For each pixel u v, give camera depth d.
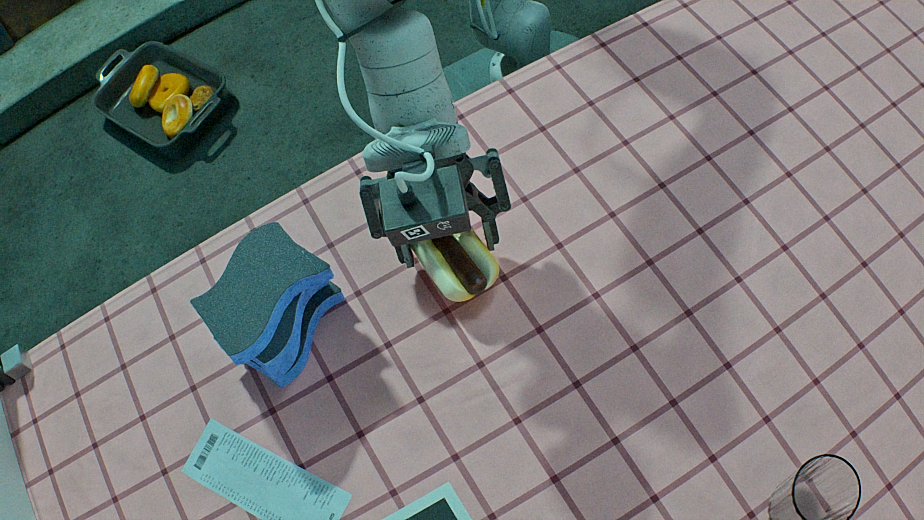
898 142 0.837
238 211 1.771
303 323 0.793
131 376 0.818
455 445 0.747
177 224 1.777
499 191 0.763
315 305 0.800
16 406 0.818
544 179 0.866
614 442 0.730
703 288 0.788
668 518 0.691
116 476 0.768
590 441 0.733
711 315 0.774
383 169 0.669
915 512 0.652
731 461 0.706
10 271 1.787
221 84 1.838
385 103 0.680
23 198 1.888
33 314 1.721
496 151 0.758
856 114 0.861
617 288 0.799
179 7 1.985
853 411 0.708
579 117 0.898
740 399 0.731
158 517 0.744
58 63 1.934
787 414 0.718
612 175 0.859
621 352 0.769
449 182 0.626
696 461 0.711
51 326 1.699
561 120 0.899
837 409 0.712
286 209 0.889
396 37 0.642
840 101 0.871
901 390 0.709
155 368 0.819
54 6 2.007
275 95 1.914
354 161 0.907
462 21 1.950
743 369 0.744
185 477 0.761
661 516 0.692
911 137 0.838
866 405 0.709
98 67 1.986
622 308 0.789
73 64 1.928
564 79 0.925
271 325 0.717
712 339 0.762
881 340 0.736
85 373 0.826
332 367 0.797
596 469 0.721
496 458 0.737
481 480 0.729
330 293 0.804
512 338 0.789
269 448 0.766
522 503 0.715
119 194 1.842
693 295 0.786
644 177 0.853
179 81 1.895
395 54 0.648
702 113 0.883
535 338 0.786
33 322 1.710
